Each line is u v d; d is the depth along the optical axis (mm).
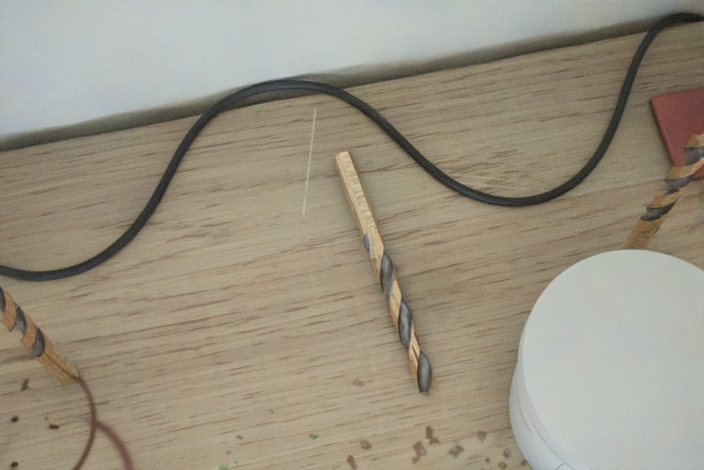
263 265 511
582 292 419
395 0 509
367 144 538
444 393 486
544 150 537
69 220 521
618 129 541
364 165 533
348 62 551
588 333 412
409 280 508
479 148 537
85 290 506
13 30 467
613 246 515
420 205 524
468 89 551
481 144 538
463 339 496
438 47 556
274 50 526
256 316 501
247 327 499
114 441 477
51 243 516
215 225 520
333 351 494
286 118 544
